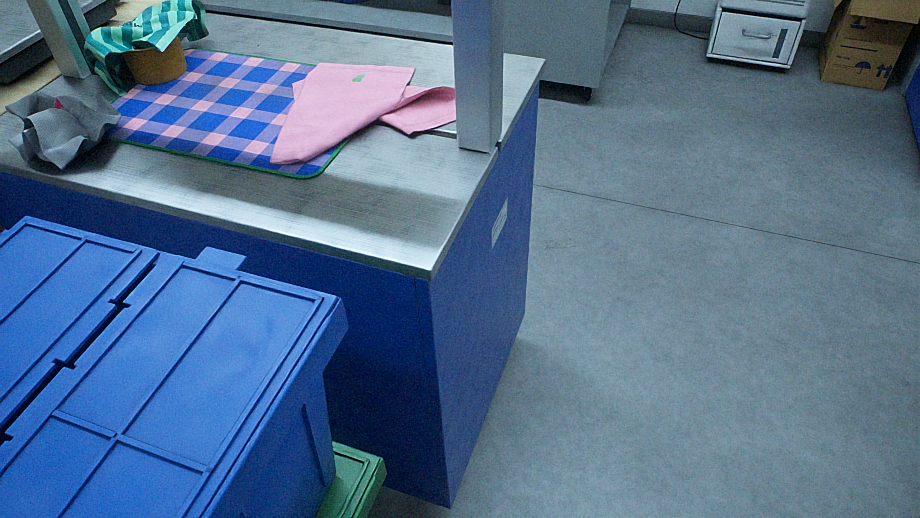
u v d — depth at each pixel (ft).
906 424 4.835
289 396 1.777
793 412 4.957
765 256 6.179
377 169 3.052
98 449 1.608
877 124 7.718
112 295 1.993
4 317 1.928
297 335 1.840
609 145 7.566
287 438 1.988
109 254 2.127
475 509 4.510
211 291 1.990
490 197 3.293
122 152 3.238
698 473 4.635
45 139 3.073
